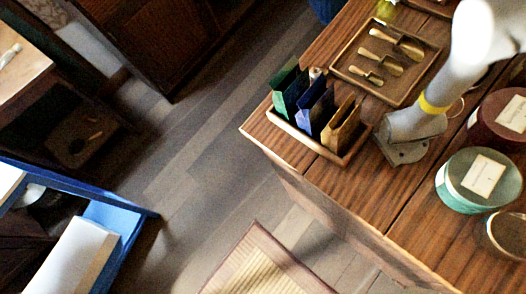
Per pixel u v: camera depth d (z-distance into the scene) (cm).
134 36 159.6
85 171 199.9
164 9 164.4
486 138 68.3
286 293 152.1
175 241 172.3
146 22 160.5
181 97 207.9
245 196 174.3
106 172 196.9
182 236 172.7
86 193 127.1
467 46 33.8
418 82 80.2
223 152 187.1
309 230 161.3
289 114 77.3
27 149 196.6
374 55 83.2
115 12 145.8
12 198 102.8
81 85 189.0
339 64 86.8
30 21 162.3
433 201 70.1
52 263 153.9
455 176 63.3
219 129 193.5
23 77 134.0
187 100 206.1
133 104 213.0
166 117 204.1
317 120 72.8
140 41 163.8
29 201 170.4
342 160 72.6
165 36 173.9
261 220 167.7
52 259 154.7
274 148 81.8
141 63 171.2
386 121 66.0
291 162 79.5
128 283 168.7
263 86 199.3
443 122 63.1
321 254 156.1
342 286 149.3
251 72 205.0
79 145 185.8
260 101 195.6
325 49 90.3
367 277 148.8
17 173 102.5
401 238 68.5
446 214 68.7
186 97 207.2
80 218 160.8
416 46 83.1
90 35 187.5
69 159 183.3
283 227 164.2
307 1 218.3
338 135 64.6
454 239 66.7
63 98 195.2
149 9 157.9
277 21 216.7
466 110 76.3
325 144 74.3
